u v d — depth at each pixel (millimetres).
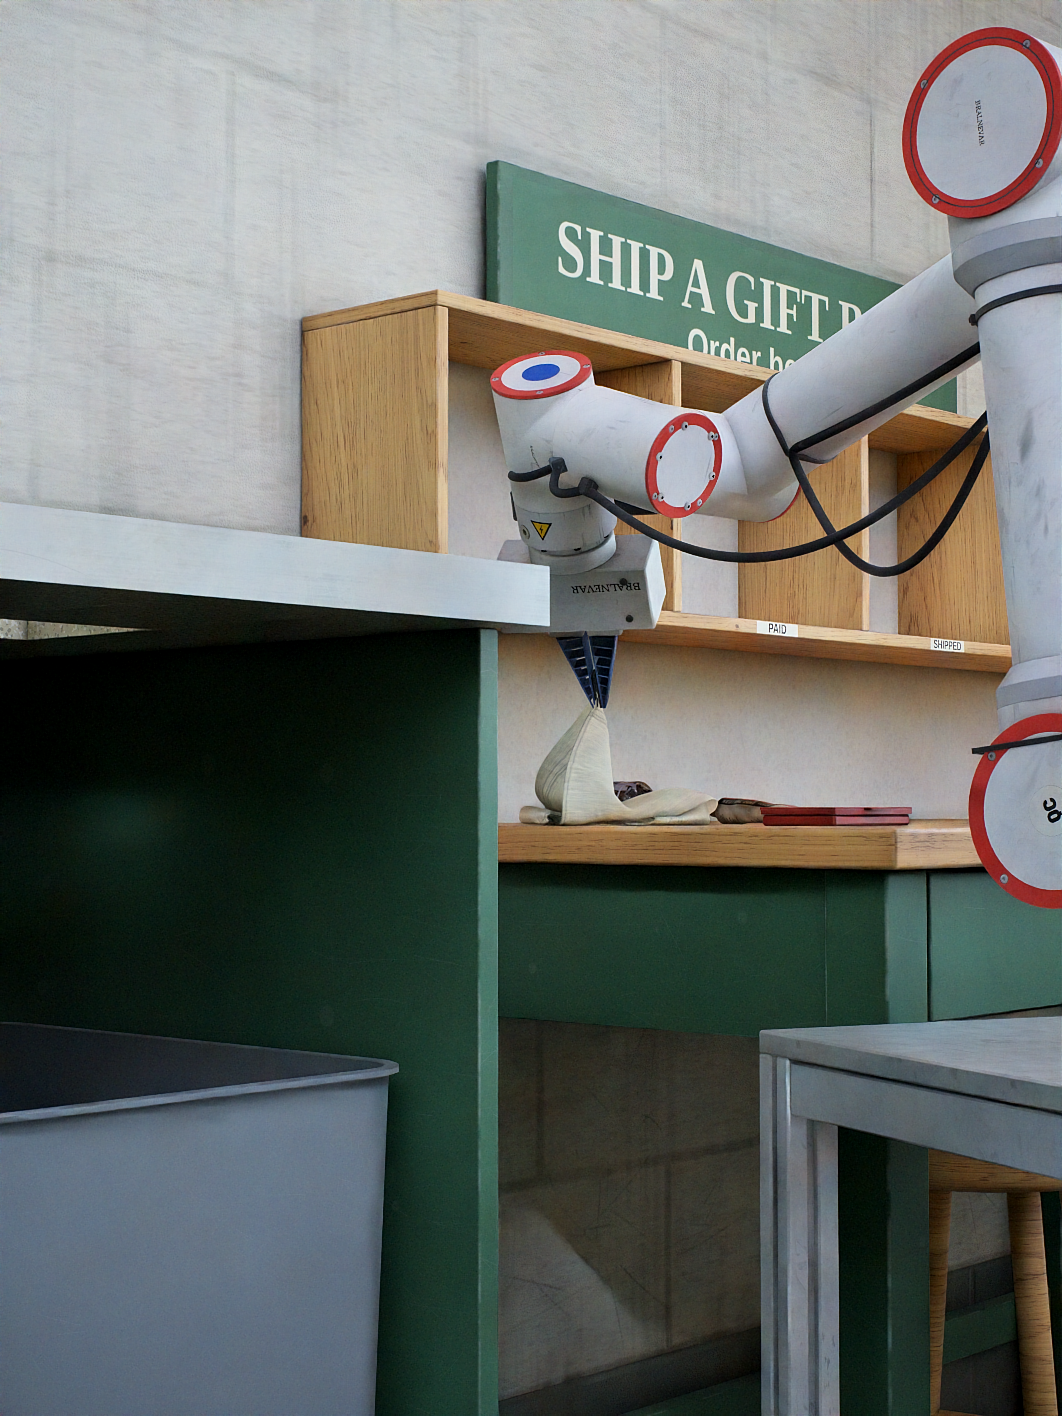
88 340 1884
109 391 1899
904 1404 1657
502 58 2274
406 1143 1430
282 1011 1509
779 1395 1563
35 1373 1186
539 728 2275
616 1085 2363
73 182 1877
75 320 1875
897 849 1634
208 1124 1272
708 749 2480
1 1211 1170
